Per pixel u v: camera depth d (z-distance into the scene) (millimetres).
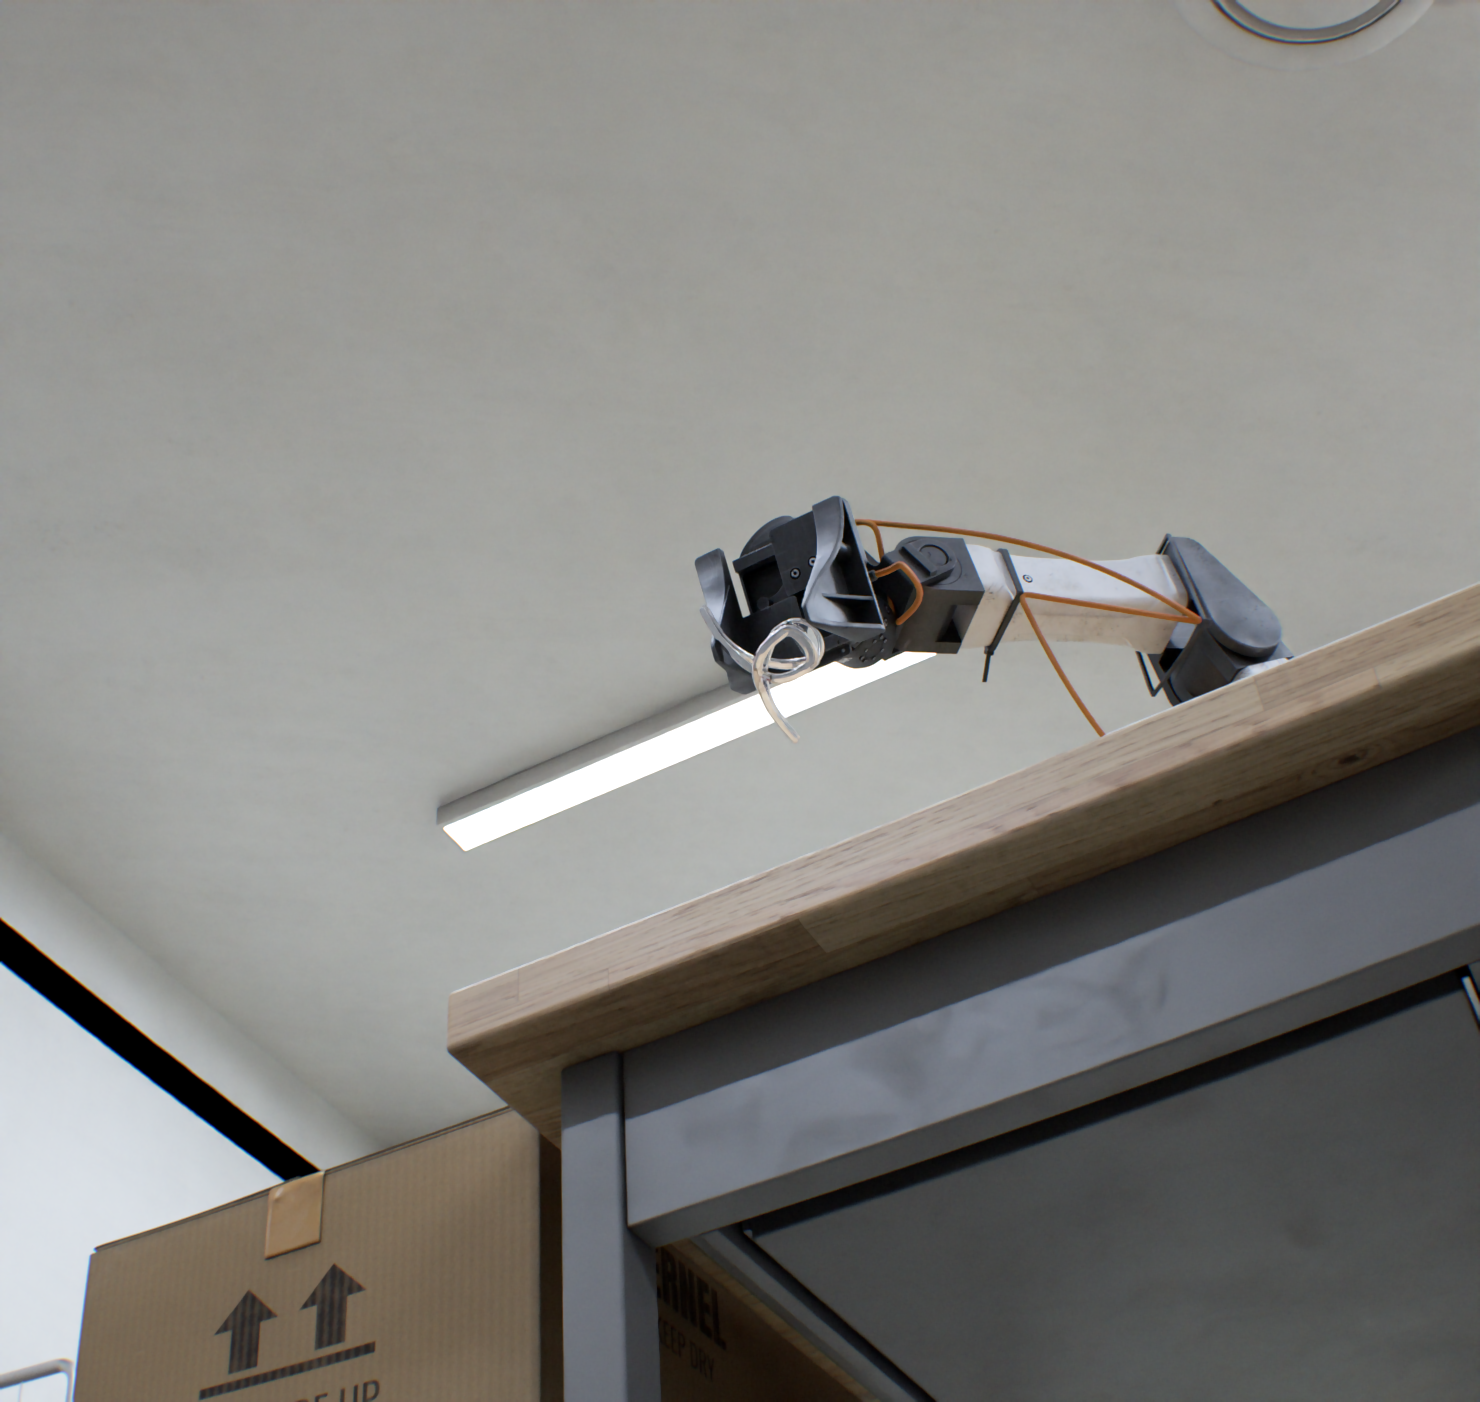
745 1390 1451
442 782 4206
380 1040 4827
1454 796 1047
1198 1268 1234
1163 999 1064
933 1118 1090
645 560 3813
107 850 4300
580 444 3612
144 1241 1444
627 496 3702
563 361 3483
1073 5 3048
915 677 4067
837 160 3231
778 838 4386
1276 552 3881
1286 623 4017
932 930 1162
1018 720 4171
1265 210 3330
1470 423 3673
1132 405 3613
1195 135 3222
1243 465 3723
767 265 3368
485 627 3909
